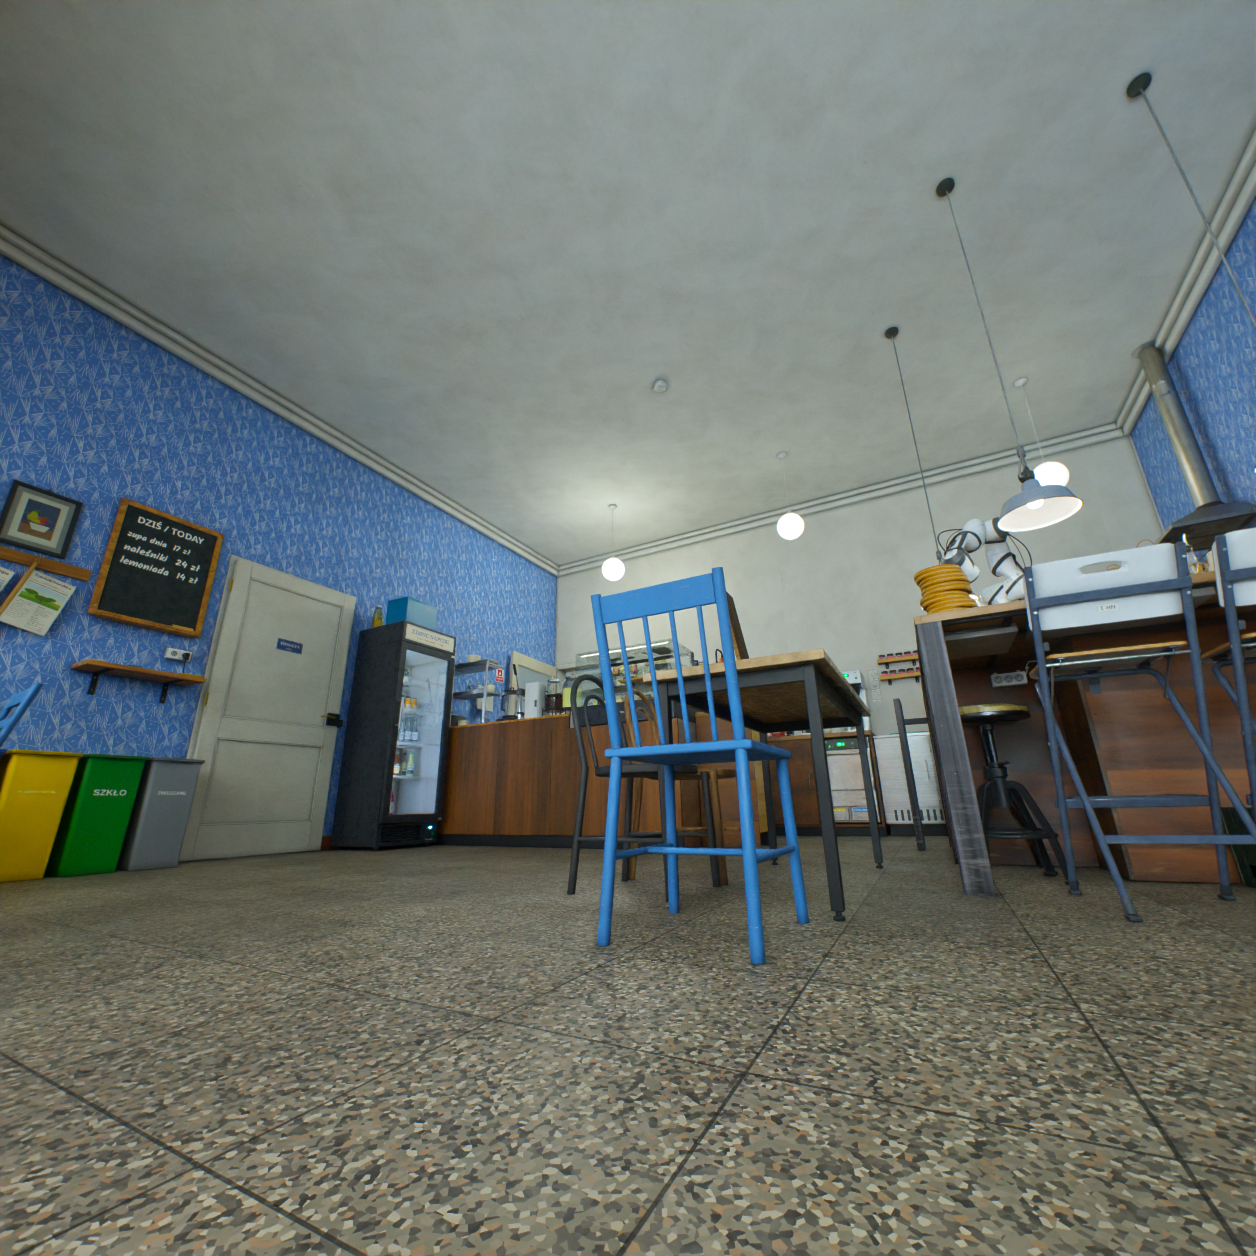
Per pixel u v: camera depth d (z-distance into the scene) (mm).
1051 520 2489
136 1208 444
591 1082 640
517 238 3287
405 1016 853
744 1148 512
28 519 3103
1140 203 3142
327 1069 682
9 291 3186
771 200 3103
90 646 3264
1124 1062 656
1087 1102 573
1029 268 3528
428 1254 396
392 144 2801
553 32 2402
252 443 4324
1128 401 4690
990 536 2766
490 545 6714
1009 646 2290
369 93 2595
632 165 2919
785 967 1068
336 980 1037
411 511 5677
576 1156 505
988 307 3809
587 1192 457
